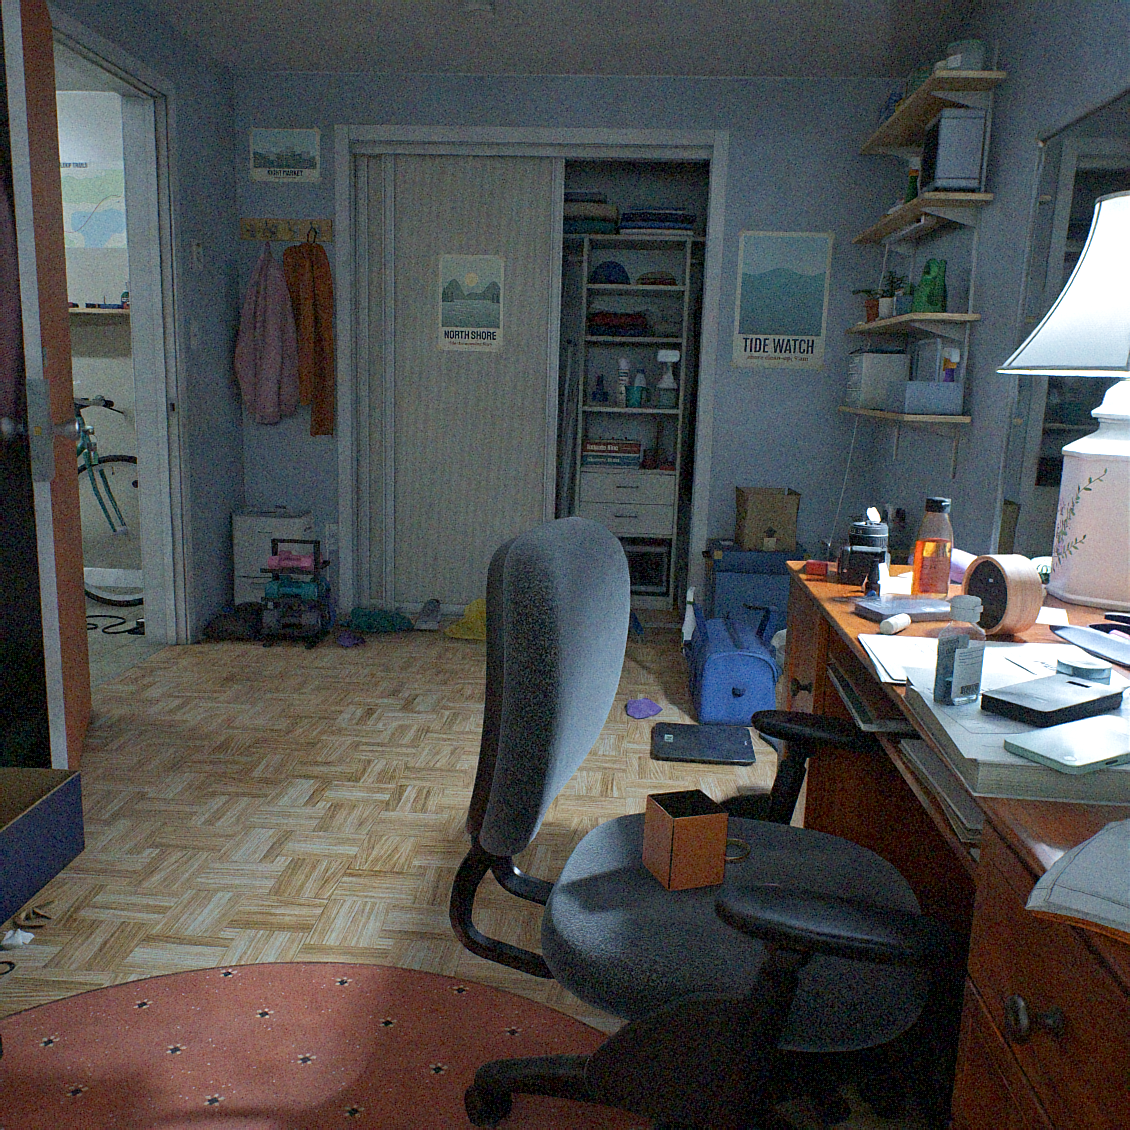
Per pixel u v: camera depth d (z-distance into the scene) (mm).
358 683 3588
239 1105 1508
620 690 3599
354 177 4325
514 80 4159
